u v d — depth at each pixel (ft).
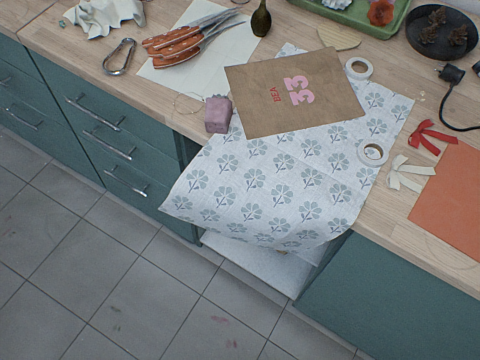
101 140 3.656
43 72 3.484
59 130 4.547
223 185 2.616
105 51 3.105
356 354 4.934
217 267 5.343
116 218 5.596
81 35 3.169
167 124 2.924
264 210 2.668
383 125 2.910
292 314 5.112
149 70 3.038
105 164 4.603
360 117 2.924
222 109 2.687
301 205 2.617
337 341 4.993
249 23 3.339
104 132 3.809
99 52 3.097
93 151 4.465
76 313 4.981
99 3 3.324
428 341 3.421
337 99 2.997
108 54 3.092
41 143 5.462
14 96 4.478
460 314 2.752
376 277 3.019
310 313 4.721
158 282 5.211
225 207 2.659
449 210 2.609
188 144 3.295
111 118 3.450
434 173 2.734
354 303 3.685
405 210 2.599
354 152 2.784
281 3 3.479
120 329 4.920
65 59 3.044
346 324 4.291
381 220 2.555
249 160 2.698
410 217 2.570
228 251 5.123
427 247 2.486
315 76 3.093
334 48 3.205
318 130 2.857
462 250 2.483
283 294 5.224
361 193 2.634
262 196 2.642
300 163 2.715
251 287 5.243
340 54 3.230
